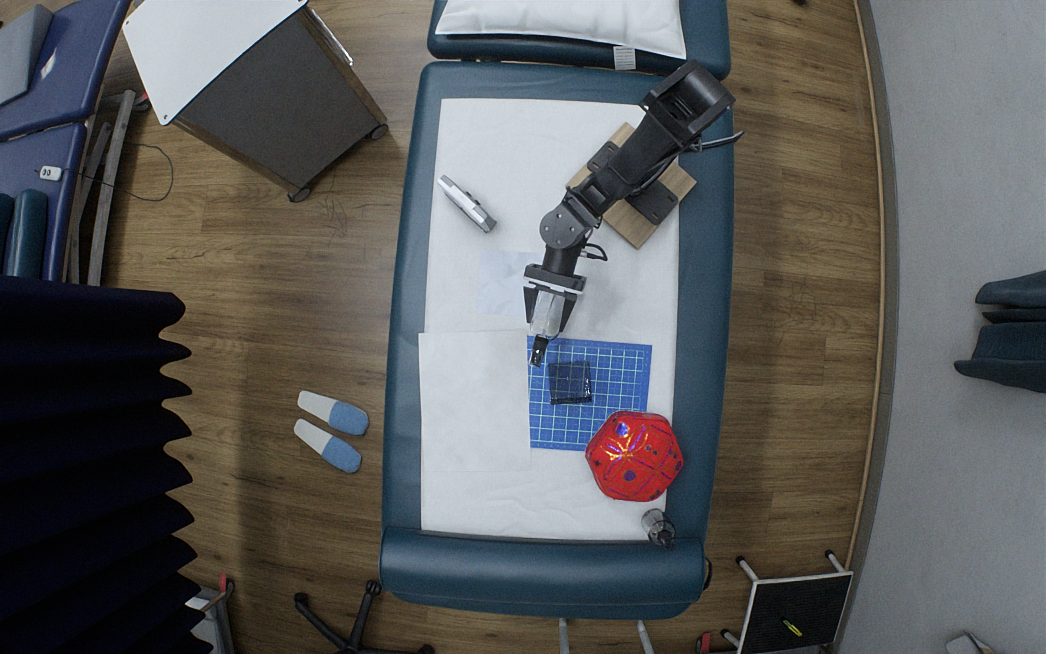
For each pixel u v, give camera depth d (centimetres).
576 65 129.2
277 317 186.2
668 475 106.5
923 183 158.9
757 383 185.7
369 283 186.5
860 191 187.5
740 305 186.4
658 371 113.8
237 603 183.3
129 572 109.4
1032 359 94.6
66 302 88.4
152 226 187.1
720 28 116.3
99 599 91.5
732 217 116.2
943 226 148.1
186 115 104.7
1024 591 87.0
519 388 113.3
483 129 115.1
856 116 188.3
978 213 128.7
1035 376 92.9
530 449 113.4
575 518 113.0
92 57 141.0
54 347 85.5
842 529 184.3
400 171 187.5
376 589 179.1
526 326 114.0
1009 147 110.5
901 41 161.4
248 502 184.5
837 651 172.4
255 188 187.4
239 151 133.3
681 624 183.4
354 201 187.2
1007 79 105.8
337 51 126.6
